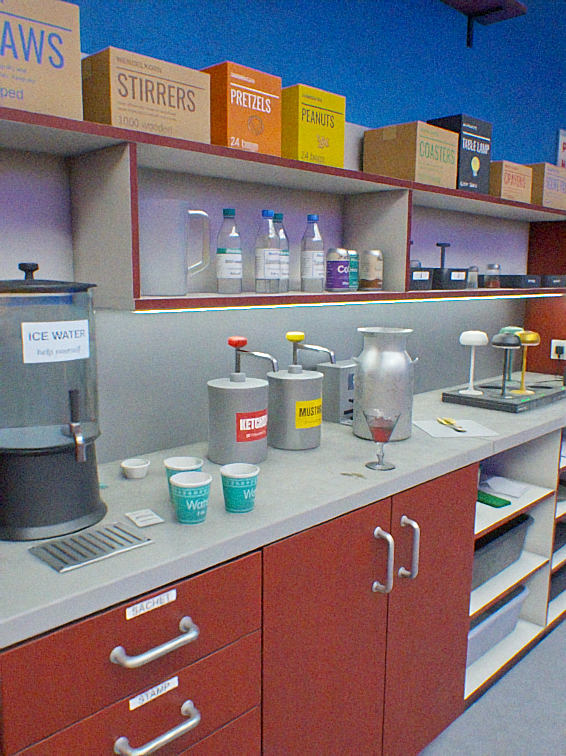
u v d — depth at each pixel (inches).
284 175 64.32
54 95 44.48
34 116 42.79
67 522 44.21
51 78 44.19
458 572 67.83
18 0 42.10
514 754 72.01
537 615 90.09
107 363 59.61
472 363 90.75
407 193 73.67
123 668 38.94
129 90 48.74
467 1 90.82
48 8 43.46
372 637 57.75
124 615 38.54
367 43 80.87
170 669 41.56
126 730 39.64
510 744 73.56
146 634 39.87
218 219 66.89
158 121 50.82
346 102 79.42
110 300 52.37
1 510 43.17
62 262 55.55
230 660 45.34
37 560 40.06
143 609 39.46
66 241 55.58
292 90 63.65
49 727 35.85
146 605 39.58
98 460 60.14
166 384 64.55
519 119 110.89
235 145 58.15
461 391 91.83
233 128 57.74
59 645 35.70
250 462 60.23
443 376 101.69
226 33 65.51
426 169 76.90
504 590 78.96
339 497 51.90
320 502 50.69
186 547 42.17
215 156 54.10
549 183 100.65
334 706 54.89
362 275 75.32
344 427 75.58
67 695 36.42
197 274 65.83
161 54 60.56
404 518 58.86
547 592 88.69
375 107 83.43
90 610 36.70
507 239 111.63
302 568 49.71
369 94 82.29
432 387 99.78
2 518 43.20
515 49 107.16
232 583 44.59
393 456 63.67
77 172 54.00
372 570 56.47
